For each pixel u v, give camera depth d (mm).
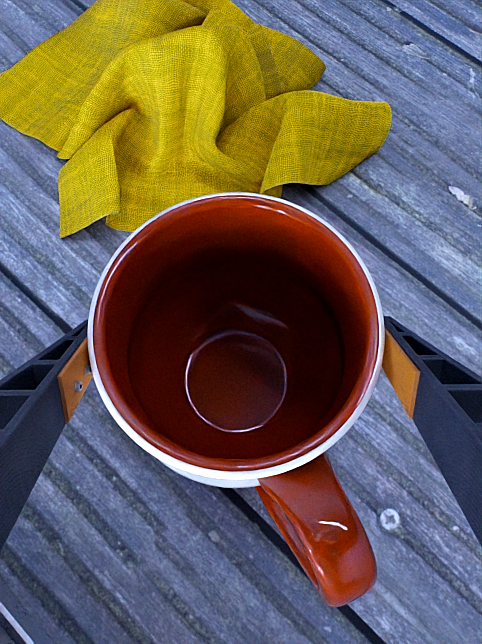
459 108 304
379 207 284
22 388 120
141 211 280
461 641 220
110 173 259
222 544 231
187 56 245
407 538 232
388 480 240
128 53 243
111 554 229
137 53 242
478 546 231
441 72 312
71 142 271
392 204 284
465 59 315
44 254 273
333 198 285
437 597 225
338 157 273
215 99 250
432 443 111
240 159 267
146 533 232
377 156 294
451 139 297
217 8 298
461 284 270
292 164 245
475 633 221
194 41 242
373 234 278
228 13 298
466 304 267
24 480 99
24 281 268
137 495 237
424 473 241
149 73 246
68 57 306
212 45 243
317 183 275
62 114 285
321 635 220
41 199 283
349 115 263
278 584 226
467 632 221
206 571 227
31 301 265
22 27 320
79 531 232
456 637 220
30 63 302
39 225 278
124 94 272
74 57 306
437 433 108
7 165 290
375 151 290
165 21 277
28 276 269
